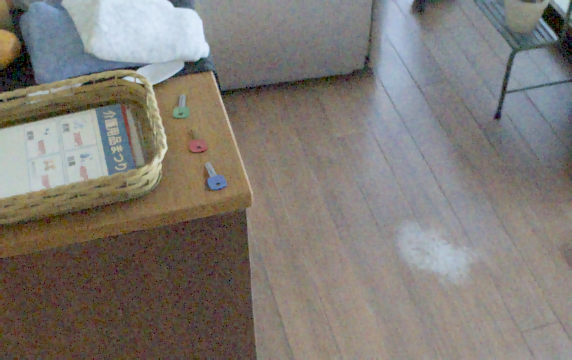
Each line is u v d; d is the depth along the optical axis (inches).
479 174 93.05
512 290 80.94
